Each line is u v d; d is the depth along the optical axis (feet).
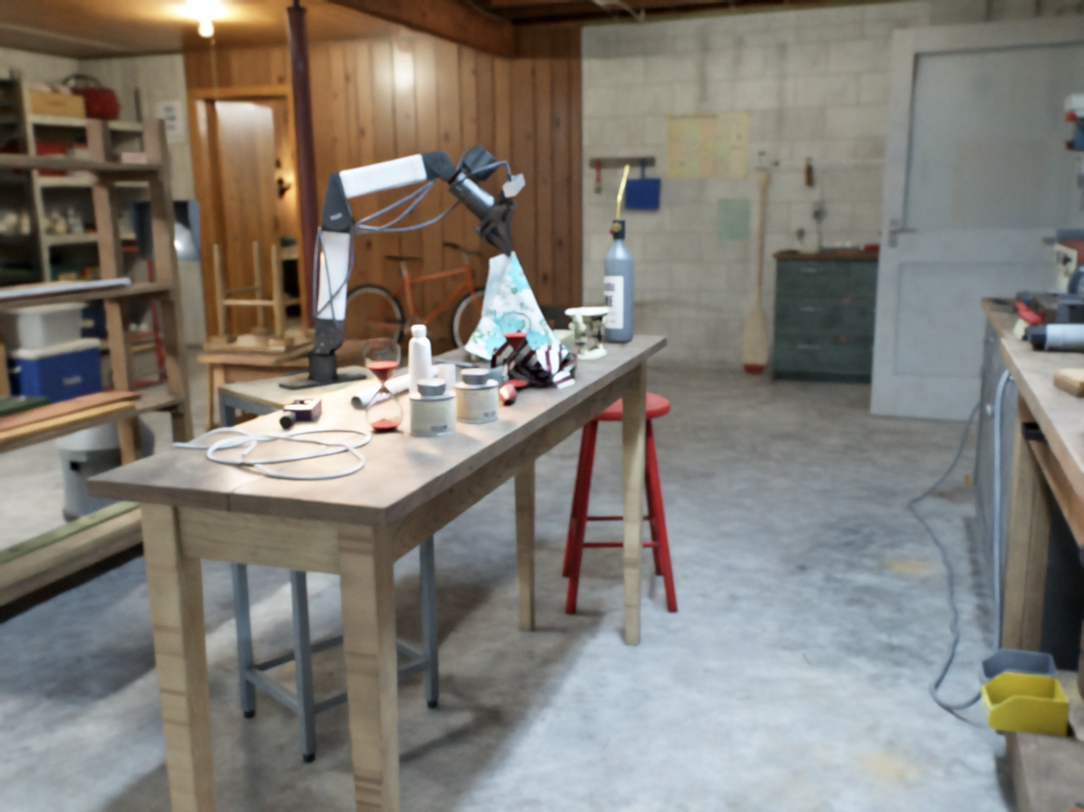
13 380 19.781
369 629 4.447
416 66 25.128
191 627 4.876
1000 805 6.900
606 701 8.327
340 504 4.193
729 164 23.099
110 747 7.779
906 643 9.332
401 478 4.537
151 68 27.686
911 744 7.647
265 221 30.576
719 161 23.161
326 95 26.100
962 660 8.991
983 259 17.477
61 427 10.345
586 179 24.287
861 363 21.533
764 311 23.493
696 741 7.709
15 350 19.743
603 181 24.162
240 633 7.986
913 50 17.255
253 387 7.556
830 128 22.254
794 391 21.117
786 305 21.815
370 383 6.876
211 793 5.124
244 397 7.346
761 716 8.064
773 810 6.852
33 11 21.560
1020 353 6.877
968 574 10.980
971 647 9.243
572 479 14.821
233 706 8.354
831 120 22.216
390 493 4.309
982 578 10.865
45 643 9.623
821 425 18.017
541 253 24.987
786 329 21.914
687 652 9.192
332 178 7.261
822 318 21.619
